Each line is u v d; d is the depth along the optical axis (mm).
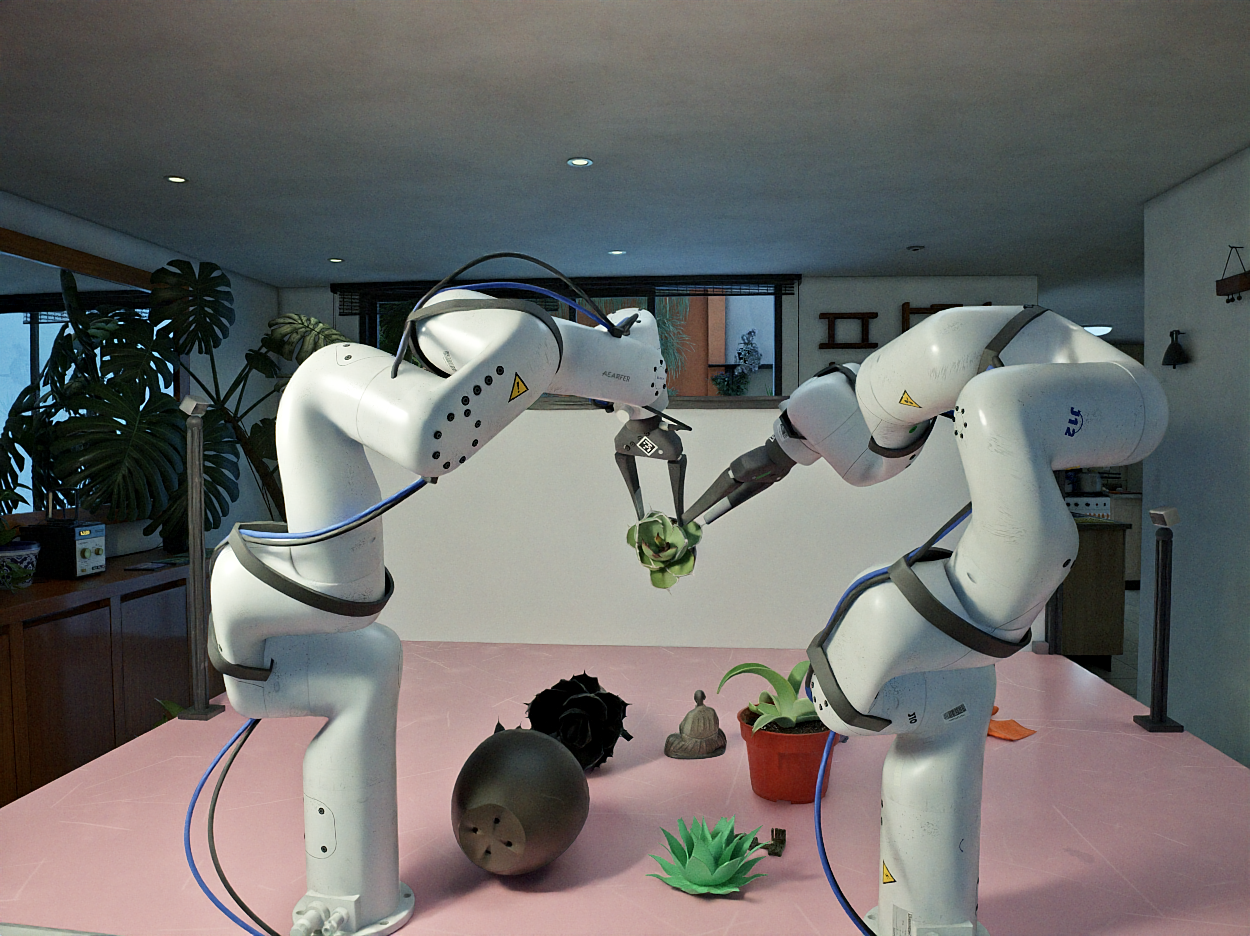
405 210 3512
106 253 3704
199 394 4435
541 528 2103
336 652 840
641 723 1514
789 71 2182
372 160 2874
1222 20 1848
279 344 4177
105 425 3360
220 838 1055
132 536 3897
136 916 870
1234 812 1107
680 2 1831
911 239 4023
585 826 1103
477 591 2123
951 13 1863
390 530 2139
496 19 1904
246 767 1293
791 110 2446
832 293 4975
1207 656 2912
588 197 3342
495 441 2107
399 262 4542
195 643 1526
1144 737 1406
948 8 1841
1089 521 5086
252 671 801
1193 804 1137
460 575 2126
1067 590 5052
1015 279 4880
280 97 2324
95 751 2962
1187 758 1306
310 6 1828
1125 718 1506
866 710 754
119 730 3090
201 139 2637
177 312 3771
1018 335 723
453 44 2025
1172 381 3156
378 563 802
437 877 969
